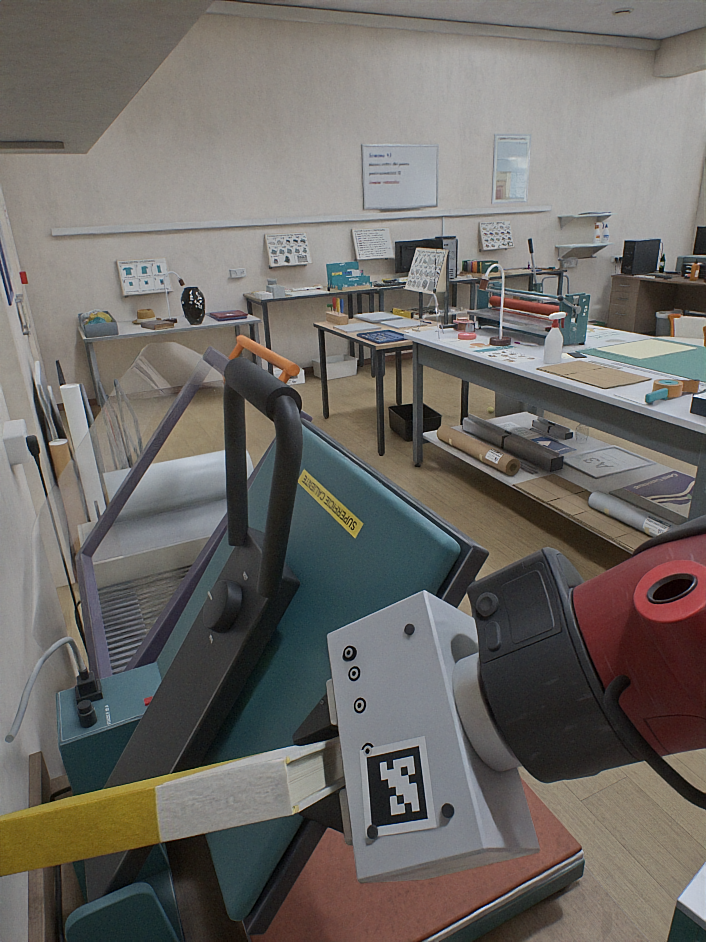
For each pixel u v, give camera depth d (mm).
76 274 5555
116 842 300
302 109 5902
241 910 517
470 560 486
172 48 267
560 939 740
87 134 533
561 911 769
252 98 5686
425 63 6253
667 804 1848
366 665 350
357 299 6755
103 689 915
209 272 6038
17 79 314
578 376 2840
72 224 5413
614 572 293
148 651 1024
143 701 889
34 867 306
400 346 4236
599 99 7258
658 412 2365
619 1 5798
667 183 8123
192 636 668
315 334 6726
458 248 7122
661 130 7793
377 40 5982
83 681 885
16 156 5083
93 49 264
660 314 7568
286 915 670
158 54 276
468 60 6432
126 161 5427
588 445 3929
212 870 833
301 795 309
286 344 6623
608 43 6995
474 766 299
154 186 5585
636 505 3129
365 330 4654
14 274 4659
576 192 7559
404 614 350
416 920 660
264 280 6293
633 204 7999
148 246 5730
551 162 7267
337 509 614
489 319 4040
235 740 605
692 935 825
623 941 735
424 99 6372
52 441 2921
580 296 3353
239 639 589
